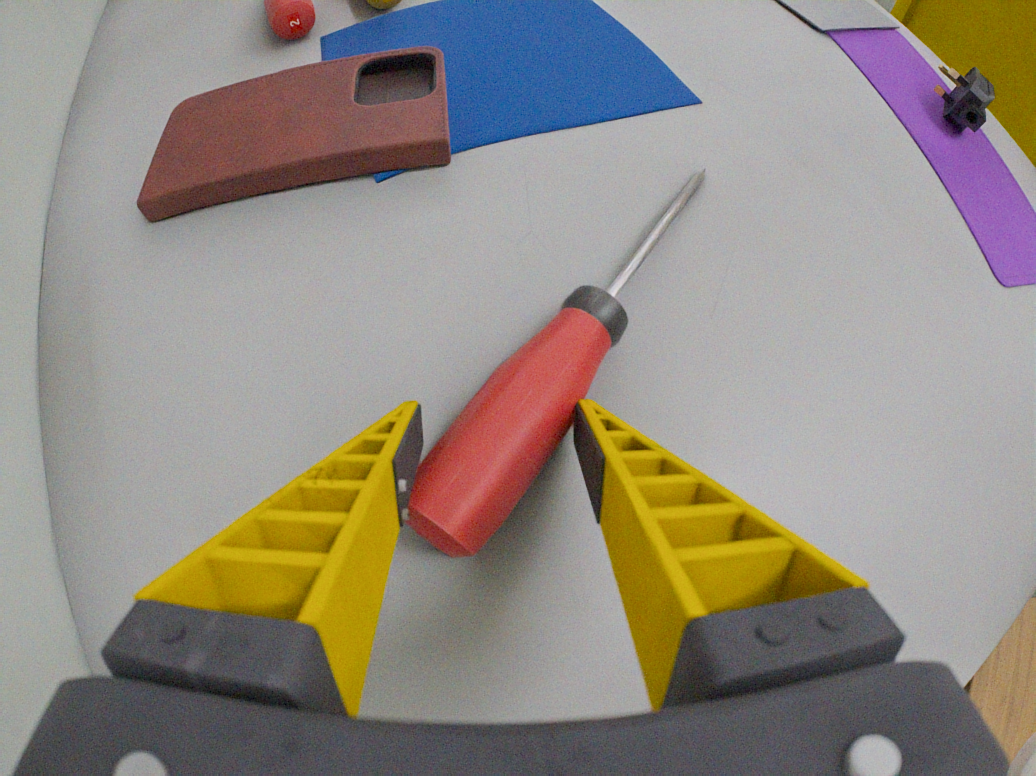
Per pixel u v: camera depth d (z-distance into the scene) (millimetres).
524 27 257
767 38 278
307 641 59
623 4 276
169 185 189
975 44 597
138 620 55
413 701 145
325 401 177
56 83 222
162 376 176
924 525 170
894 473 177
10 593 113
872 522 170
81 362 176
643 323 193
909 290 210
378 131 199
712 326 194
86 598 144
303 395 177
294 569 75
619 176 218
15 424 151
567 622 156
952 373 196
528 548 164
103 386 173
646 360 188
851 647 54
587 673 151
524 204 209
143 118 230
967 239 229
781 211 218
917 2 738
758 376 188
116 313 185
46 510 155
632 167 220
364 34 251
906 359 196
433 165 215
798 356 192
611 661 152
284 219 203
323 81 212
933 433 184
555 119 227
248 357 181
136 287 189
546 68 243
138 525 156
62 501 155
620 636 155
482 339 187
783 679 54
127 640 51
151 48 260
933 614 157
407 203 207
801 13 293
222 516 161
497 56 245
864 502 173
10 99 164
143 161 216
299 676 53
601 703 147
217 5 277
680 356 189
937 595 160
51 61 212
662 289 199
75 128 231
